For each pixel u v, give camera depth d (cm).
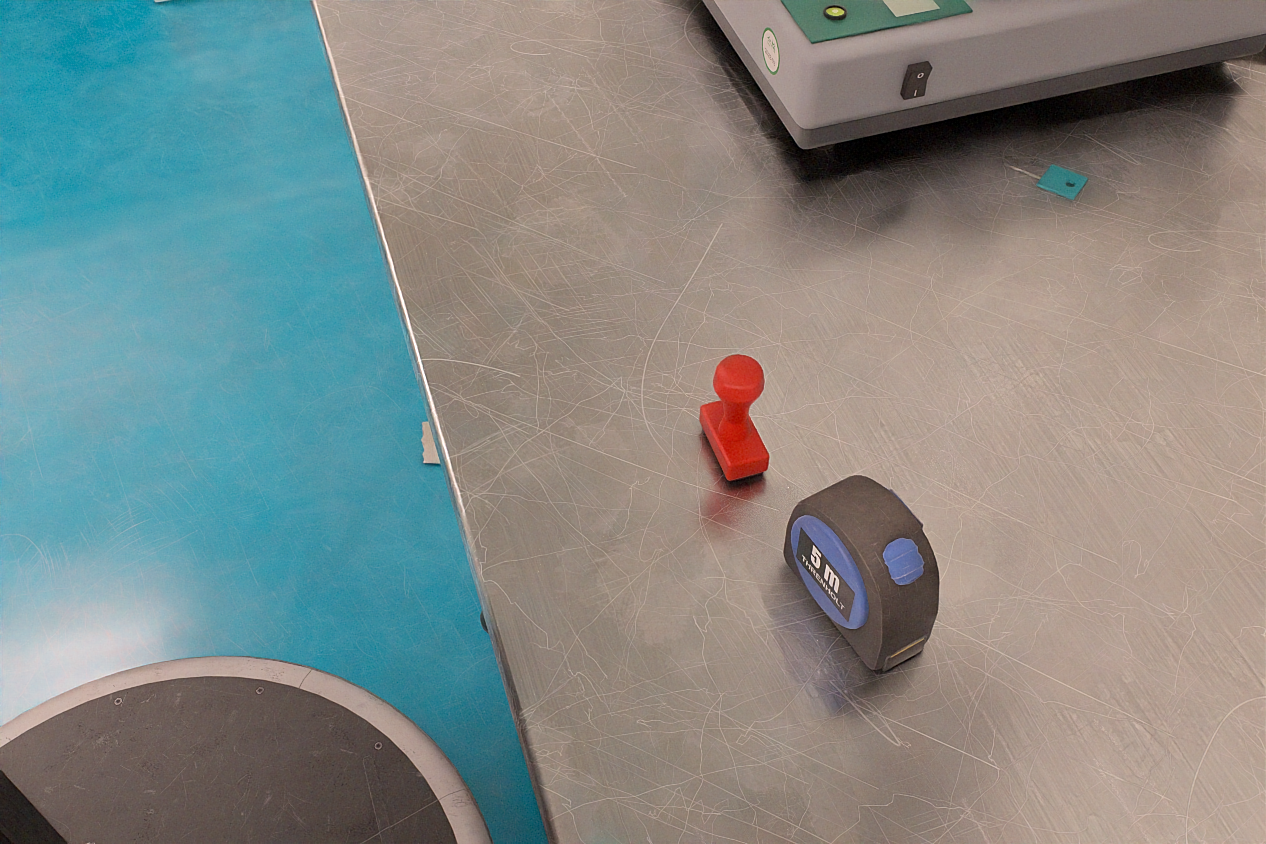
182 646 152.7
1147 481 61.5
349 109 81.6
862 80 72.9
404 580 158.6
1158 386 65.5
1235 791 51.3
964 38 73.0
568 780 51.8
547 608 57.1
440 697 148.0
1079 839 50.0
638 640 56.0
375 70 84.4
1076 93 82.1
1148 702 53.9
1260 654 55.3
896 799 51.2
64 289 193.3
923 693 54.2
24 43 236.5
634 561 58.8
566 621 56.7
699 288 70.6
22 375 181.8
